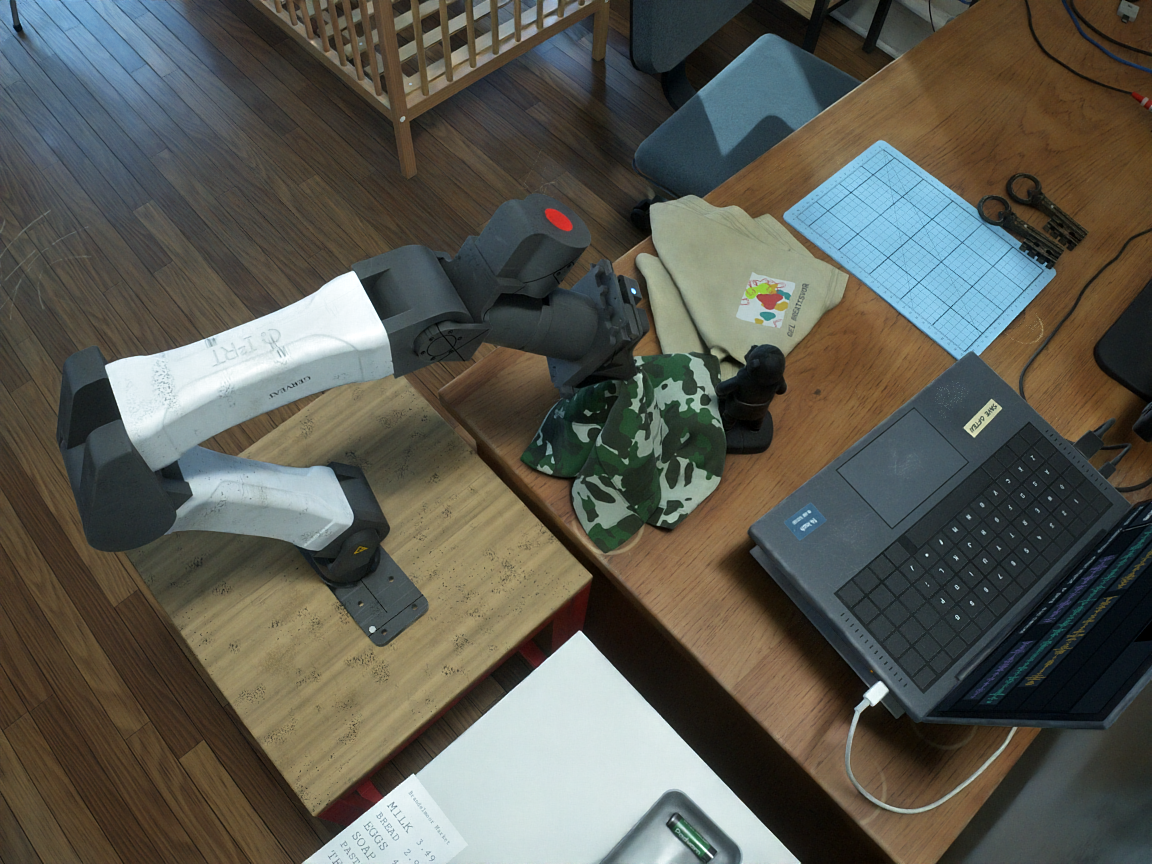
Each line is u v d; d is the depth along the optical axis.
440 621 0.933
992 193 1.178
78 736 1.521
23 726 1.524
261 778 1.504
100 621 1.619
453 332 0.628
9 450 1.773
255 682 0.897
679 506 0.933
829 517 0.804
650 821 0.782
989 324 1.072
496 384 1.017
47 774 1.488
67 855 1.428
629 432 0.861
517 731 0.819
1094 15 1.378
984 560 0.787
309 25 2.027
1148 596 0.624
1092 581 0.722
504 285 0.638
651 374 0.996
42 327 1.913
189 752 1.518
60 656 1.585
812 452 0.988
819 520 0.802
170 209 2.073
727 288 1.078
